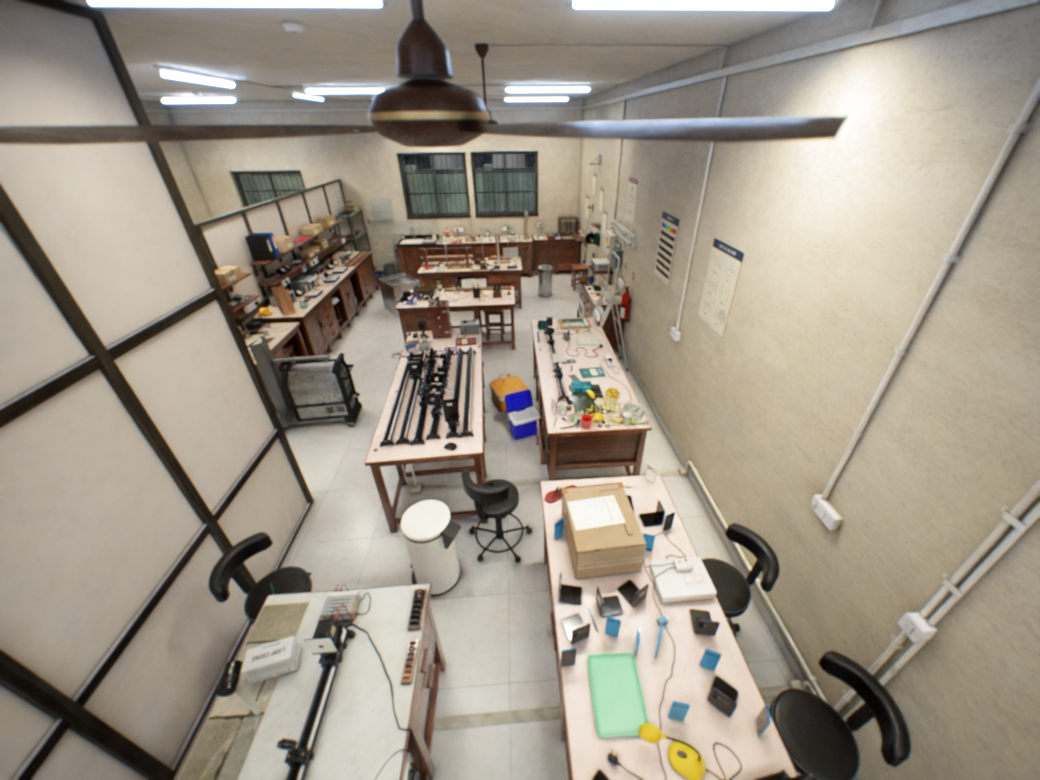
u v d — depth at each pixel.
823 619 2.386
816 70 2.250
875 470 1.994
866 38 1.908
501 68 4.157
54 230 1.818
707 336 3.641
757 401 2.936
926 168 1.688
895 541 1.905
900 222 1.810
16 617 1.619
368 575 3.291
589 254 8.729
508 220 9.665
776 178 2.621
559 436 3.491
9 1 1.689
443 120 0.621
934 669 1.750
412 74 0.629
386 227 9.548
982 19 1.470
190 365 2.551
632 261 5.735
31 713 1.653
